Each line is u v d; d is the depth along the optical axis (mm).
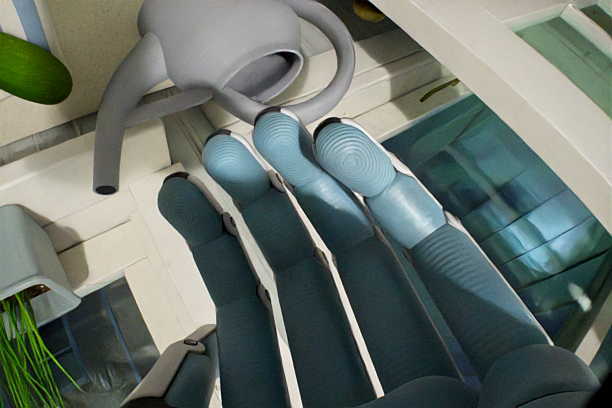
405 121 586
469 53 344
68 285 308
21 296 269
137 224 404
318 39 571
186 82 322
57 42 321
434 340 70
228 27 303
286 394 82
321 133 72
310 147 86
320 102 309
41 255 274
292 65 362
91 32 337
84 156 295
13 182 269
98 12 325
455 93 651
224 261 99
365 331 78
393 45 575
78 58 350
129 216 415
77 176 309
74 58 347
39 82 288
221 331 94
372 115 581
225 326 94
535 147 320
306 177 90
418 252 77
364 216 94
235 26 304
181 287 311
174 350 91
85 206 349
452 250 71
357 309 82
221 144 90
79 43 338
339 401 71
